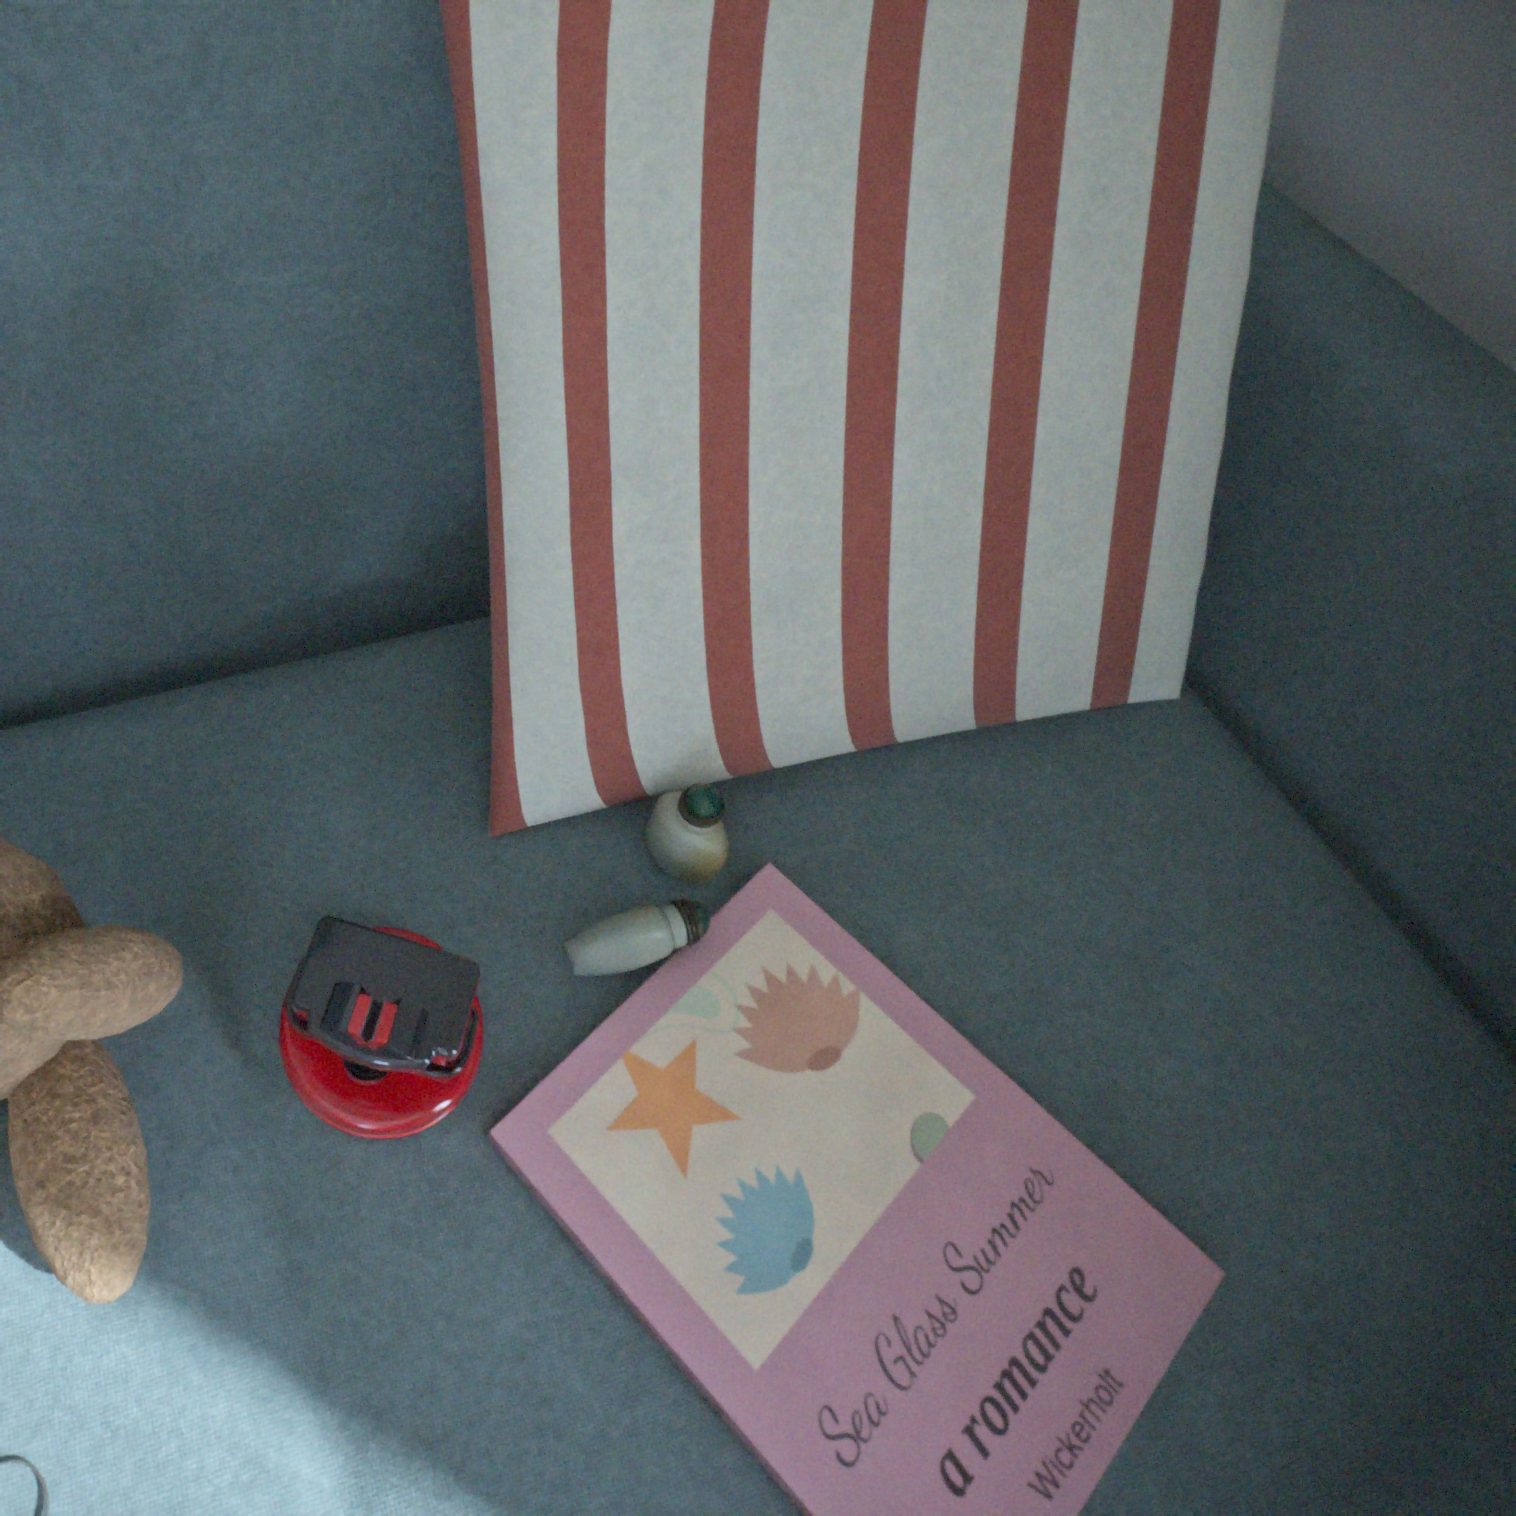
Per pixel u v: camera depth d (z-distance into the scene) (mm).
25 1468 410
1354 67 686
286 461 607
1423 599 547
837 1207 459
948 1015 520
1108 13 461
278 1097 495
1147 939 546
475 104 447
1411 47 656
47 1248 412
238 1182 472
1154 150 475
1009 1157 473
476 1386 429
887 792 592
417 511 660
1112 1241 456
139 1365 429
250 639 691
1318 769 617
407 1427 421
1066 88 458
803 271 451
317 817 574
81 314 517
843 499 483
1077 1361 431
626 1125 474
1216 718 649
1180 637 599
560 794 546
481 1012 494
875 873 562
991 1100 486
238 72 465
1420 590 548
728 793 587
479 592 723
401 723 611
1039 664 554
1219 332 521
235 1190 468
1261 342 596
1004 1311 440
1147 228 482
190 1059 498
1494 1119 507
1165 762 613
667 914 510
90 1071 447
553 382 468
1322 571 591
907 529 495
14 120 453
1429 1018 533
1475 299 653
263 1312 443
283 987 519
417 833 568
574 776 539
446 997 458
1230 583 643
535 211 449
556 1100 479
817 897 553
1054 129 460
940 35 444
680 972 514
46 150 464
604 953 493
